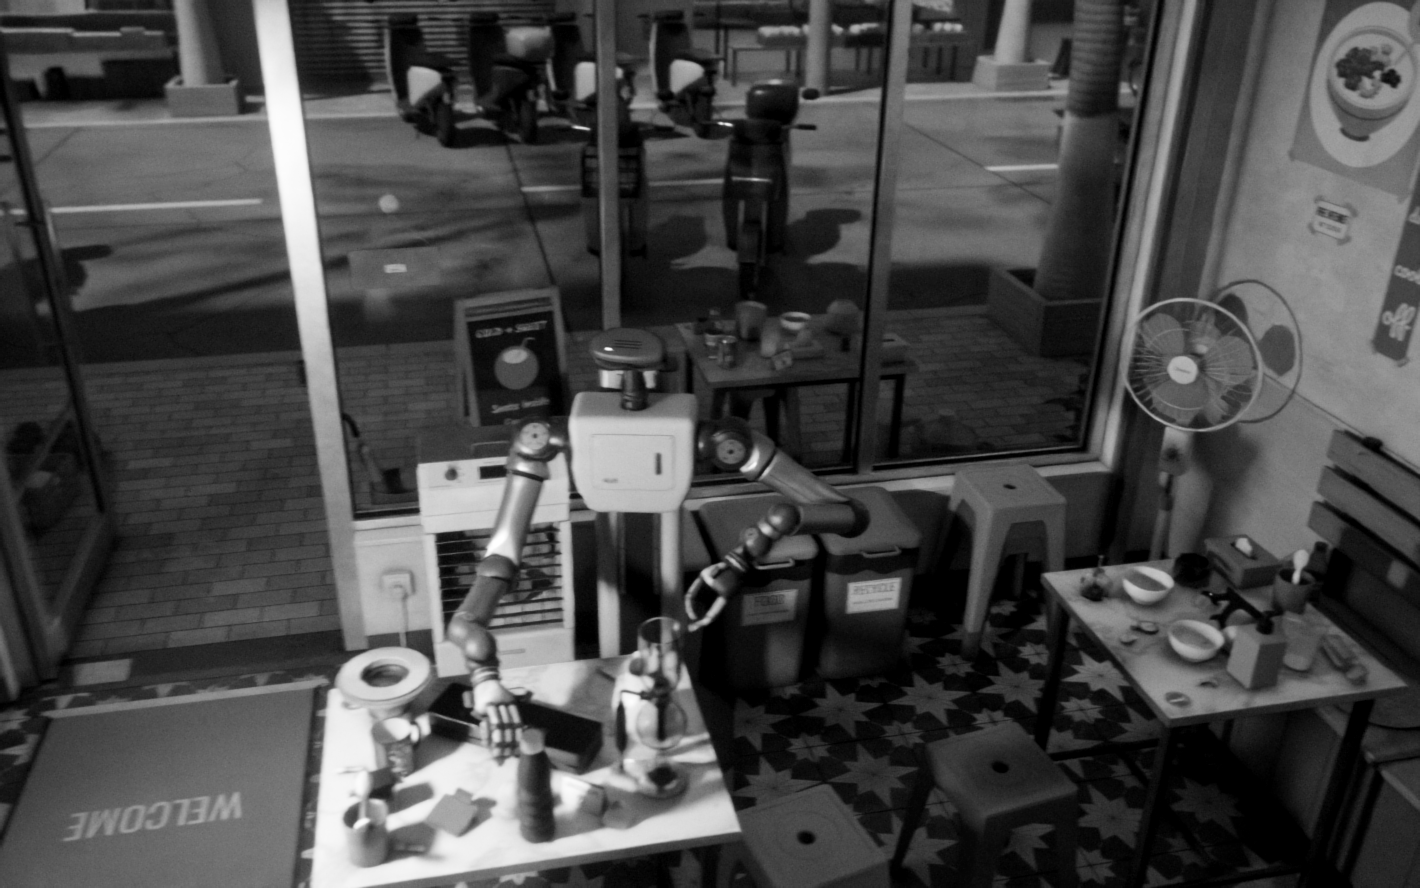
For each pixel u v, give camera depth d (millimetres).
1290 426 3735
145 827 3304
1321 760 3152
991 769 2901
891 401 5422
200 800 3400
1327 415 3568
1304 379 3660
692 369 4845
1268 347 3809
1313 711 3167
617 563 3237
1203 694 2705
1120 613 2992
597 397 2949
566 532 3515
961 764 2914
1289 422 3738
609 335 2783
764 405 5378
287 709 3762
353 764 2478
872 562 3716
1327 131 3479
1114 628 2934
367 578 3868
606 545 3216
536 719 2525
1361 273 3398
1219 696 2699
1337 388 3527
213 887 3115
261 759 3555
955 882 2884
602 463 2885
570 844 2282
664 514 3168
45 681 3886
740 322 4610
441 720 2537
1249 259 3864
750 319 4585
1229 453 4041
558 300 5086
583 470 2897
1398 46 3201
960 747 2969
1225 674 2772
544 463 2889
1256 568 3064
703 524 3834
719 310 4412
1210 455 4144
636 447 2863
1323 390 3584
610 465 2887
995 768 2937
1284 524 3799
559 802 2383
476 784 2427
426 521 3406
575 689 2705
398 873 2215
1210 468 4150
